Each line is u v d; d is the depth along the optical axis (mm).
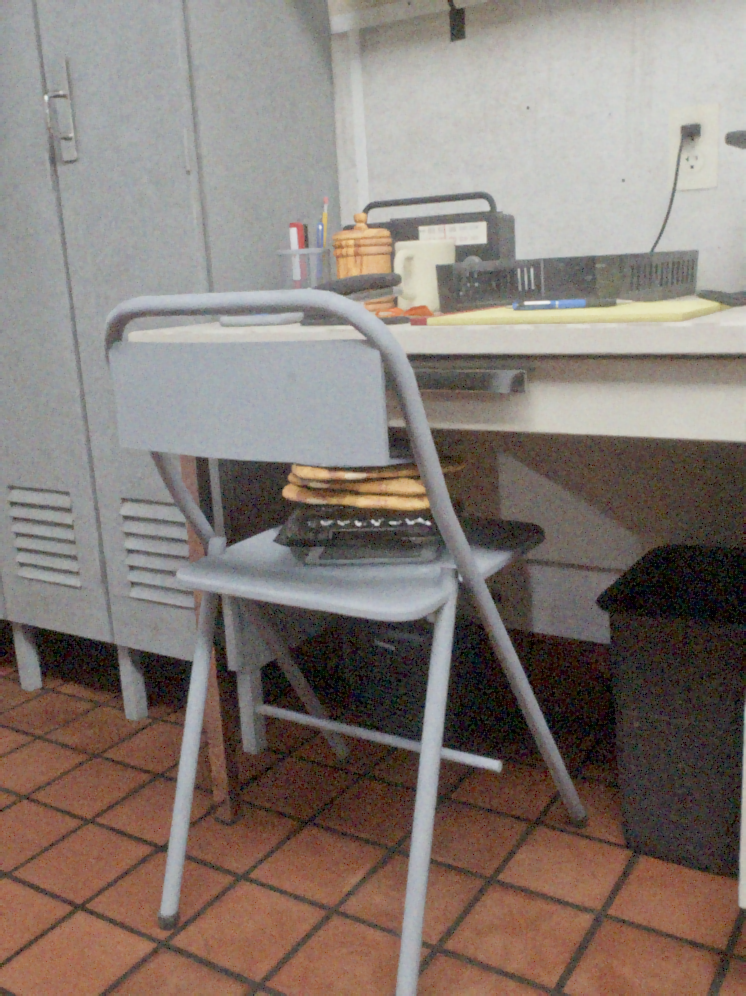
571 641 1701
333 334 1101
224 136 1485
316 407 946
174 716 1832
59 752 1717
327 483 1194
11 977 1164
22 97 1589
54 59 1533
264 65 1552
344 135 1730
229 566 1199
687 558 1488
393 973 1135
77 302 1626
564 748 1630
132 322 1568
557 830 1401
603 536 1591
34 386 1731
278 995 1112
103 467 1681
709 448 1468
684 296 1390
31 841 1446
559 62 1502
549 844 1366
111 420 1644
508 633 1765
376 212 1730
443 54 1599
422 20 1606
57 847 1427
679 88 1418
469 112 1597
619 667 1276
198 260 1467
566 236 1556
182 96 1415
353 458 942
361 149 1716
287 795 1533
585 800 1471
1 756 1717
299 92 1633
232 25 1482
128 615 1731
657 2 1409
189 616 1648
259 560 1217
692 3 1385
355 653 1695
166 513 1624
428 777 1058
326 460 955
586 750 1620
